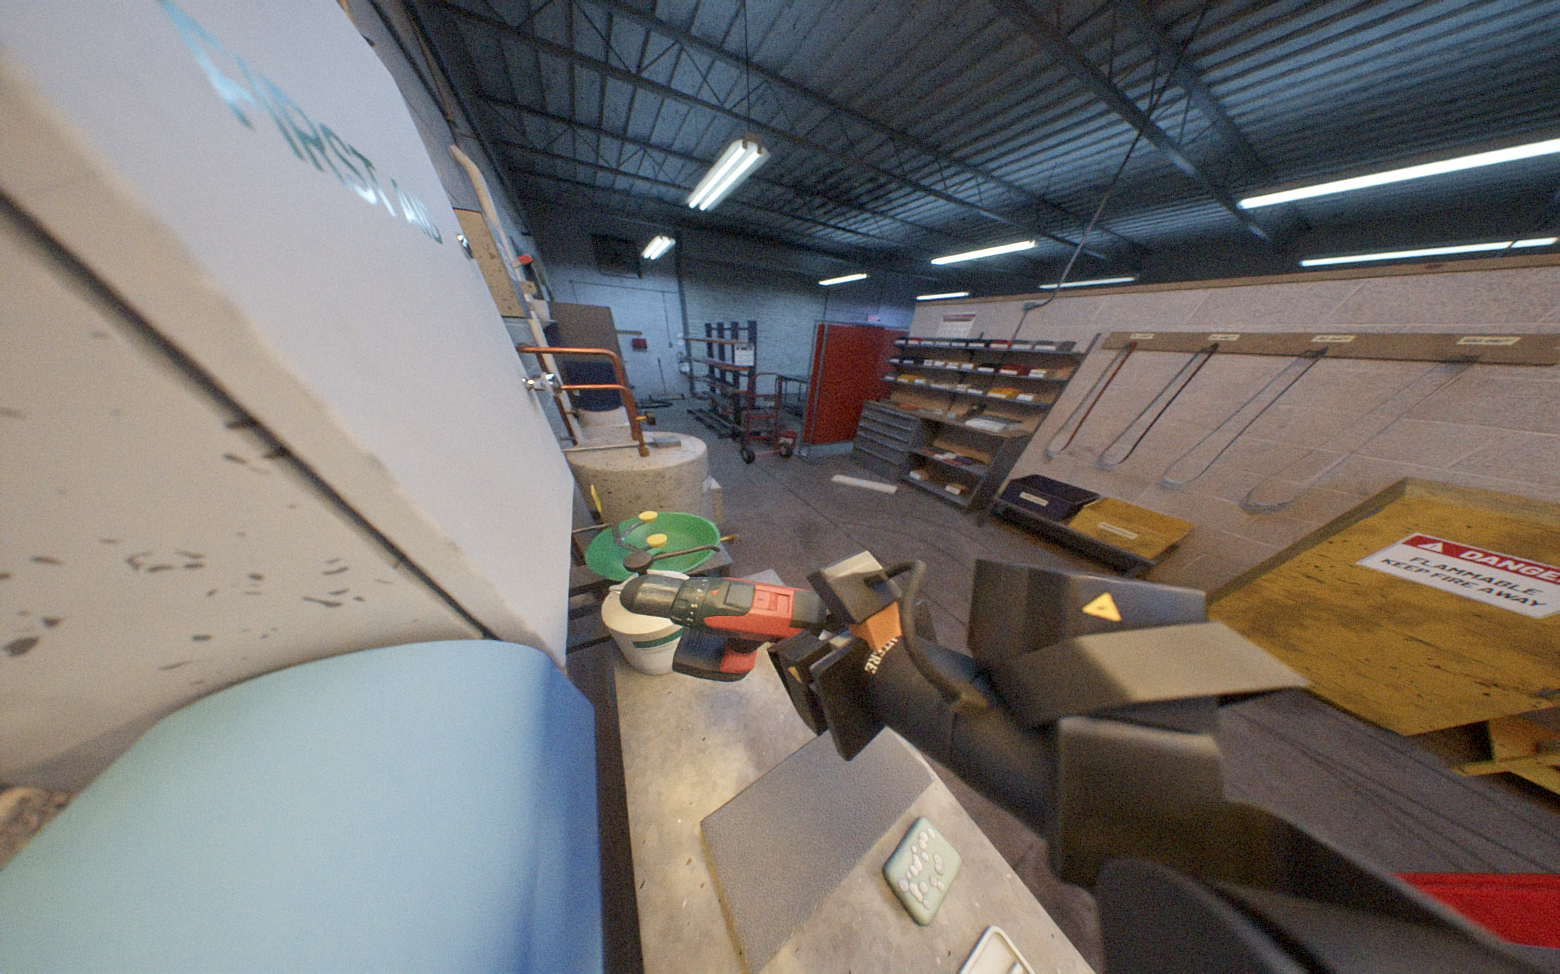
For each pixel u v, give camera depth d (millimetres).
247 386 82
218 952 68
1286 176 2984
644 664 545
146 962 66
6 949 66
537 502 257
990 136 2641
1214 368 1566
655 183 3175
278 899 76
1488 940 61
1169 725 96
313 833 86
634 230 4951
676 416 5296
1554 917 482
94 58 62
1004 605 133
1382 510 1080
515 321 1259
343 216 124
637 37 1957
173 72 76
